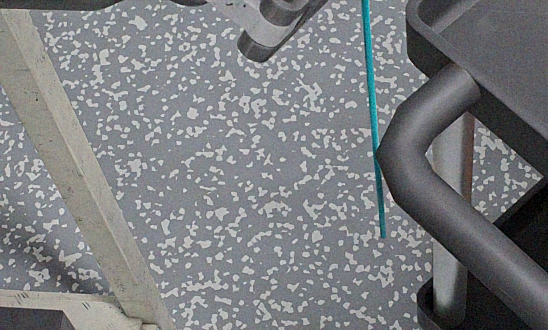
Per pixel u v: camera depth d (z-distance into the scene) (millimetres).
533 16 681
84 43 1775
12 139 1713
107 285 1597
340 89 1696
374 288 1557
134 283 1324
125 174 1669
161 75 1736
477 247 590
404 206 614
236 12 418
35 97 1011
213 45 1750
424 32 648
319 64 1718
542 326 573
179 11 1783
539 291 576
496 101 630
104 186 1188
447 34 681
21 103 1021
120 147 1689
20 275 1616
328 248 1589
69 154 1089
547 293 575
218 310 1565
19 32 944
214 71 1730
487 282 590
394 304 1545
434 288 949
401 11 1744
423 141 624
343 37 1734
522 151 643
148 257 1609
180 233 1620
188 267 1597
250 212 1624
